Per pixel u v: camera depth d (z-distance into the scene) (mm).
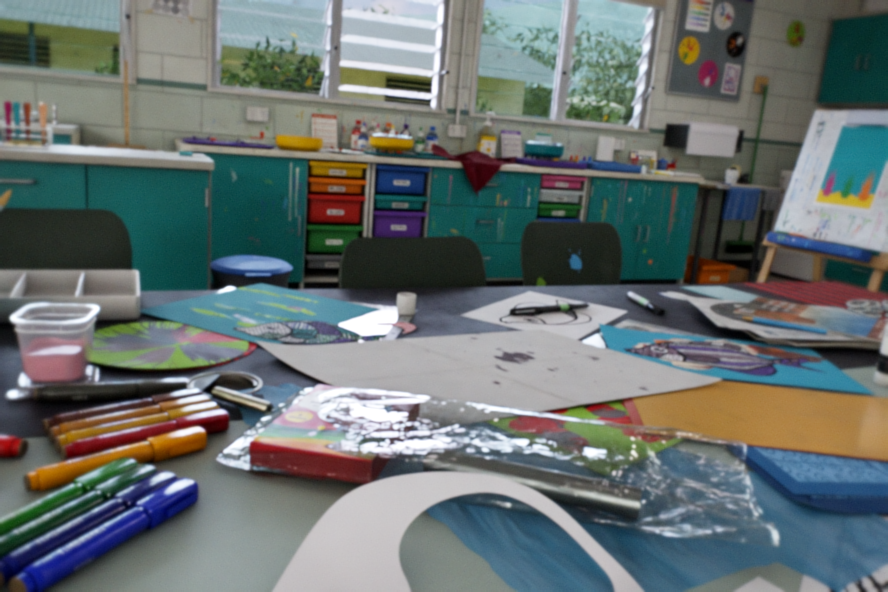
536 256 1838
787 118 5631
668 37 5014
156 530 484
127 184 2314
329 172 3734
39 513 469
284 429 601
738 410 790
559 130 4846
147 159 2301
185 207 2401
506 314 1149
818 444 712
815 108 5723
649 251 4664
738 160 5534
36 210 1364
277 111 4088
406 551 483
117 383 689
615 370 890
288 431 598
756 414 783
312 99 4130
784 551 519
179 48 3812
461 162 3958
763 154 5621
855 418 796
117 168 2291
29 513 465
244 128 4039
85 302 922
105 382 691
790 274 5588
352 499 453
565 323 1124
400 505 458
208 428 626
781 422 765
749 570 495
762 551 515
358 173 3797
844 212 3342
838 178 3401
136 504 483
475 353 913
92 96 3705
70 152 2239
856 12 5654
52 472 520
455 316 1112
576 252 1901
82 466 534
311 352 870
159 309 1000
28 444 588
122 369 772
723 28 5166
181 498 503
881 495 616
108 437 578
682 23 5018
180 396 670
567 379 843
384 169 3849
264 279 2561
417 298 1209
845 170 3378
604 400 783
